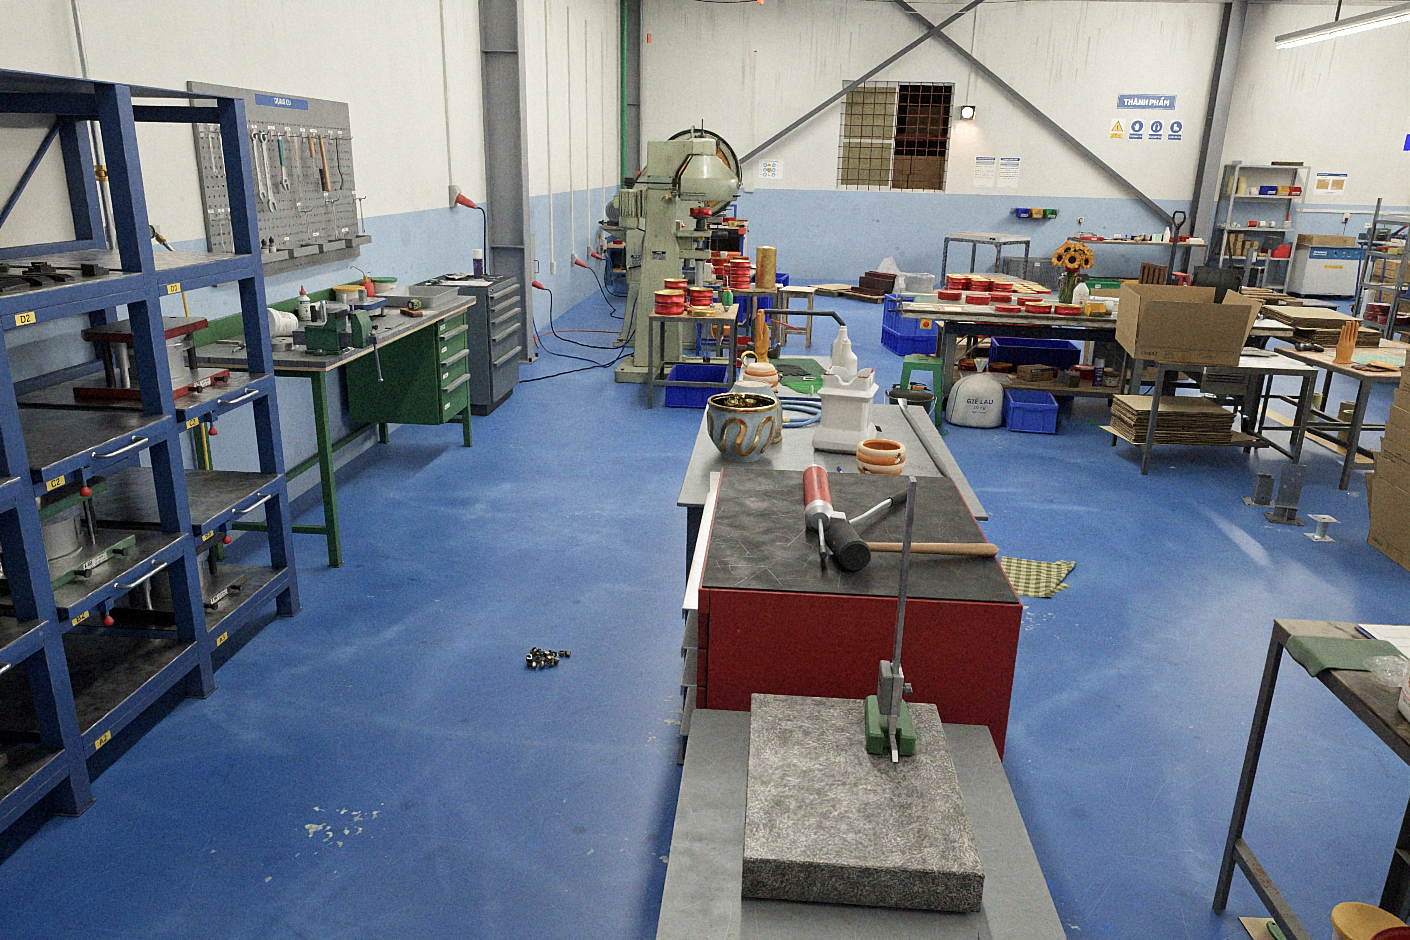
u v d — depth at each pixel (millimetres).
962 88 13843
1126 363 5996
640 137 14104
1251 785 2186
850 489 2193
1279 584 4122
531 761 2780
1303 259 13716
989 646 1664
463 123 7144
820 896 1226
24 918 2168
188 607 2964
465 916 2207
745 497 2122
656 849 2437
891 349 9115
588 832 2493
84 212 3214
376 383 5225
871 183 14402
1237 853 2188
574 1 10696
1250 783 2184
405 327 4537
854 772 1395
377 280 5421
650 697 3128
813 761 1418
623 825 2522
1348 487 5444
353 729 2912
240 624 3247
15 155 2971
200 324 3129
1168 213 14147
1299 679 3345
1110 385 6738
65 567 2552
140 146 3550
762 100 14075
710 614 1683
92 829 2456
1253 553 4454
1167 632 3664
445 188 6820
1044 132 13940
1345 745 2962
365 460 5469
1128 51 13556
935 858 1225
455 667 3280
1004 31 13589
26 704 2633
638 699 3114
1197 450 6098
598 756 2811
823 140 14178
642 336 7618
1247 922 2245
